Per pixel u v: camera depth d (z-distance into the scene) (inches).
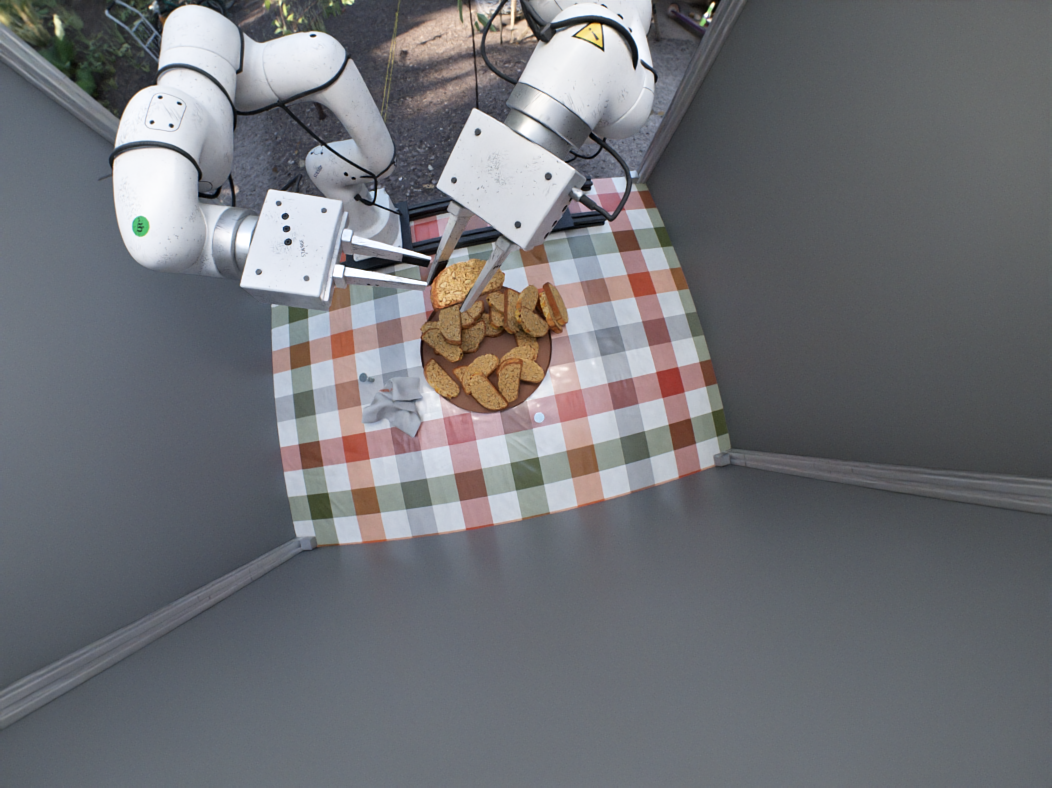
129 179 5.68
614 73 6.74
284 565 20.18
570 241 28.48
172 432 15.00
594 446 25.59
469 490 25.24
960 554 4.78
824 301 13.76
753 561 10.39
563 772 4.48
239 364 22.58
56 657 5.07
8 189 5.65
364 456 25.79
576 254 28.26
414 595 14.74
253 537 19.62
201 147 7.10
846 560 7.72
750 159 15.93
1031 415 4.34
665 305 27.37
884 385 10.77
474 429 26.00
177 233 7.07
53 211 7.93
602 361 26.67
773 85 11.93
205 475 16.89
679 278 27.78
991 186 4.46
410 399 24.83
